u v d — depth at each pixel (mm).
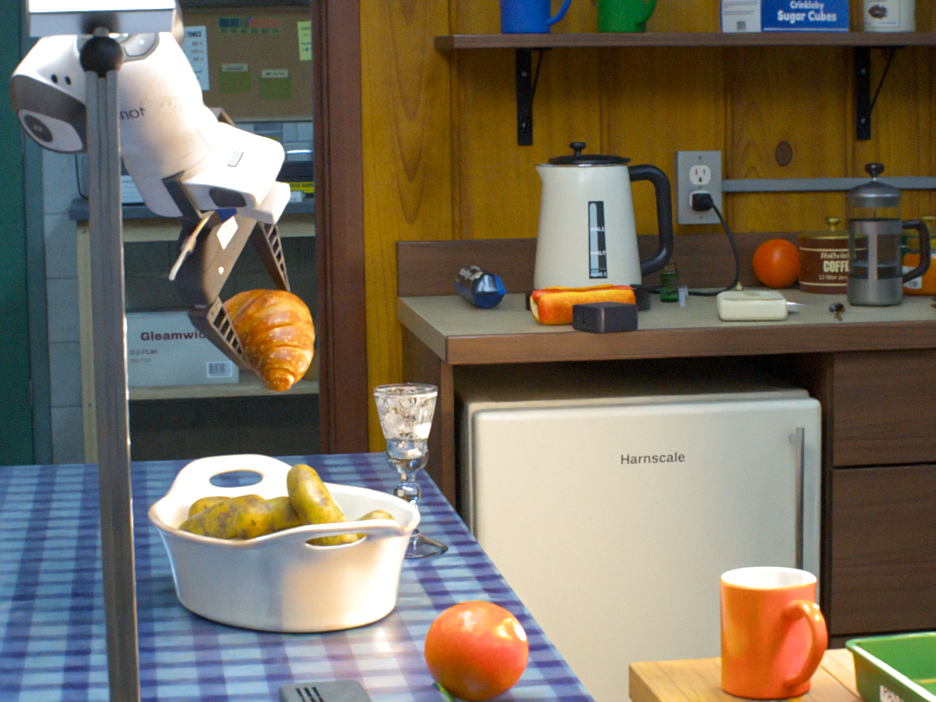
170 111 1920
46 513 2616
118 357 1430
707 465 3157
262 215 1998
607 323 3088
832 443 3203
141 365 6883
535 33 3459
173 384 6908
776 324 3163
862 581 3231
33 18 1390
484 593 2196
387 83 3580
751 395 3221
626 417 3132
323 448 3681
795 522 3144
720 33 3429
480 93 3604
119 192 1418
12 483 2808
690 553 3169
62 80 1934
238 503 2138
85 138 1951
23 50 7134
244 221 2080
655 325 3171
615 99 3639
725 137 3673
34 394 7272
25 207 7206
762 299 3195
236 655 1976
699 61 3648
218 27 7213
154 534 2492
